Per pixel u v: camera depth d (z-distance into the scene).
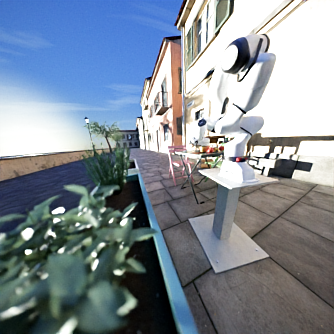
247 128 0.482
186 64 3.963
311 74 1.343
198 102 3.745
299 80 1.457
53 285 0.061
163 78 6.391
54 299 0.073
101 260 0.089
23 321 0.079
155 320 0.134
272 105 1.812
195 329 0.102
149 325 0.130
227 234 0.715
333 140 1.266
